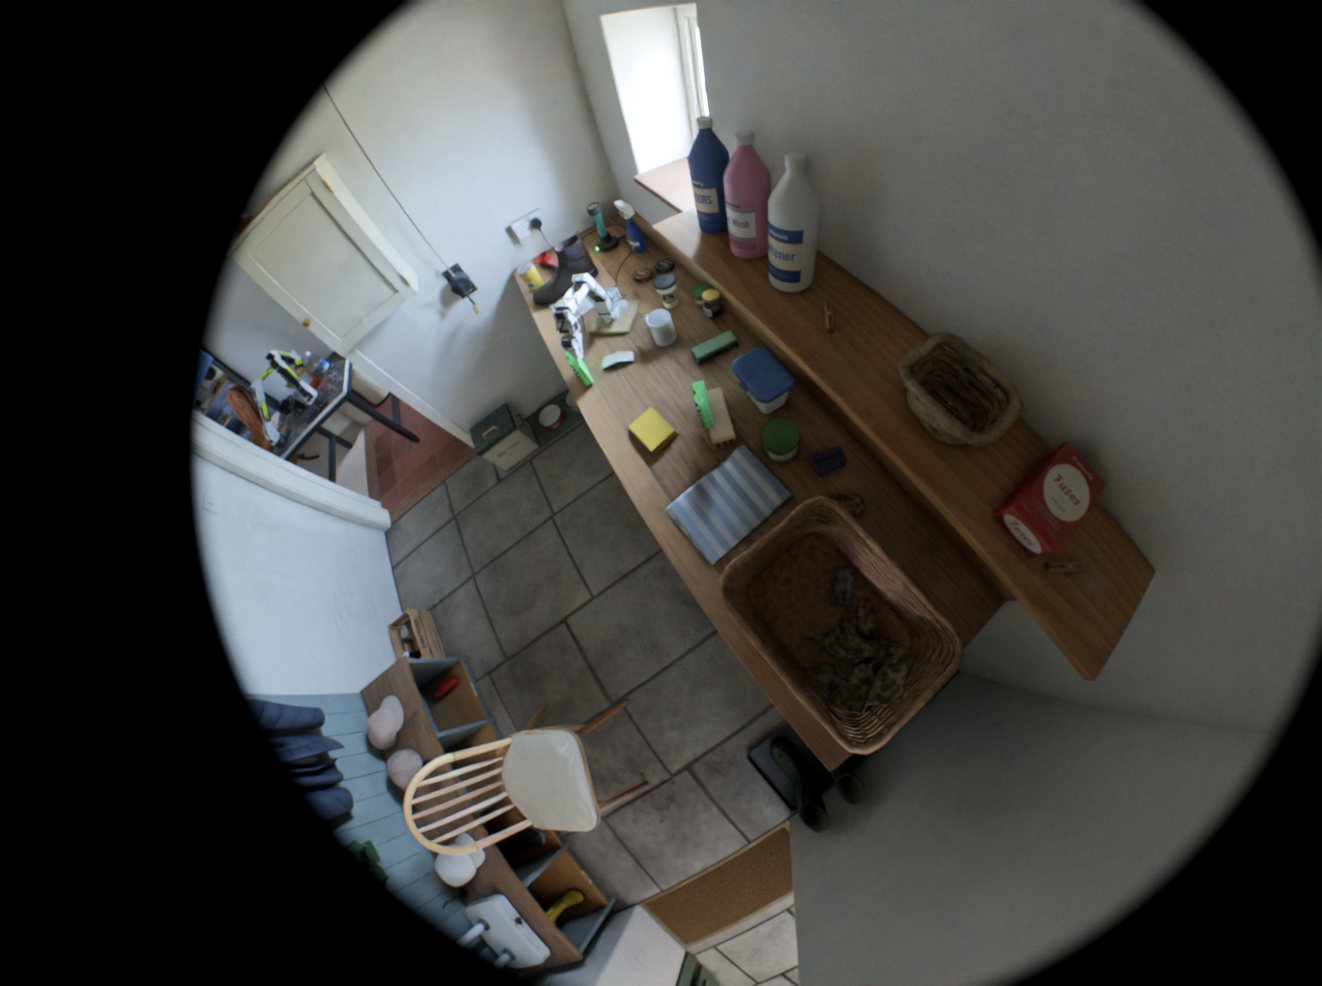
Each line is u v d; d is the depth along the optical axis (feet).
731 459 3.216
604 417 3.469
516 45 2.357
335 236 2.205
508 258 4.436
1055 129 0.804
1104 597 1.311
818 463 3.081
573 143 3.796
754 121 1.868
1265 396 0.645
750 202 1.820
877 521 3.015
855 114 1.360
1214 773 0.910
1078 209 0.924
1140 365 1.037
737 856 3.790
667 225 2.413
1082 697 2.413
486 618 5.241
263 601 2.361
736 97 1.817
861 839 2.840
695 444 3.332
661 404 3.518
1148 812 1.095
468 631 5.120
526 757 3.154
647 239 4.707
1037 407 1.590
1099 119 0.671
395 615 4.943
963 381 1.658
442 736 3.377
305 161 1.577
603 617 5.343
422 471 6.427
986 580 2.773
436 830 2.559
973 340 1.705
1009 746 2.729
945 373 1.817
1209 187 0.523
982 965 0.865
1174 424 1.010
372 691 3.288
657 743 4.551
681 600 5.480
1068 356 1.301
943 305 1.732
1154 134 0.567
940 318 1.803
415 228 3.176
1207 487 0.966
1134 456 1.236
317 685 2.602
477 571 5.594
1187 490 1.056
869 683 2.367
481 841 2.230
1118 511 1.434
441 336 4.477
